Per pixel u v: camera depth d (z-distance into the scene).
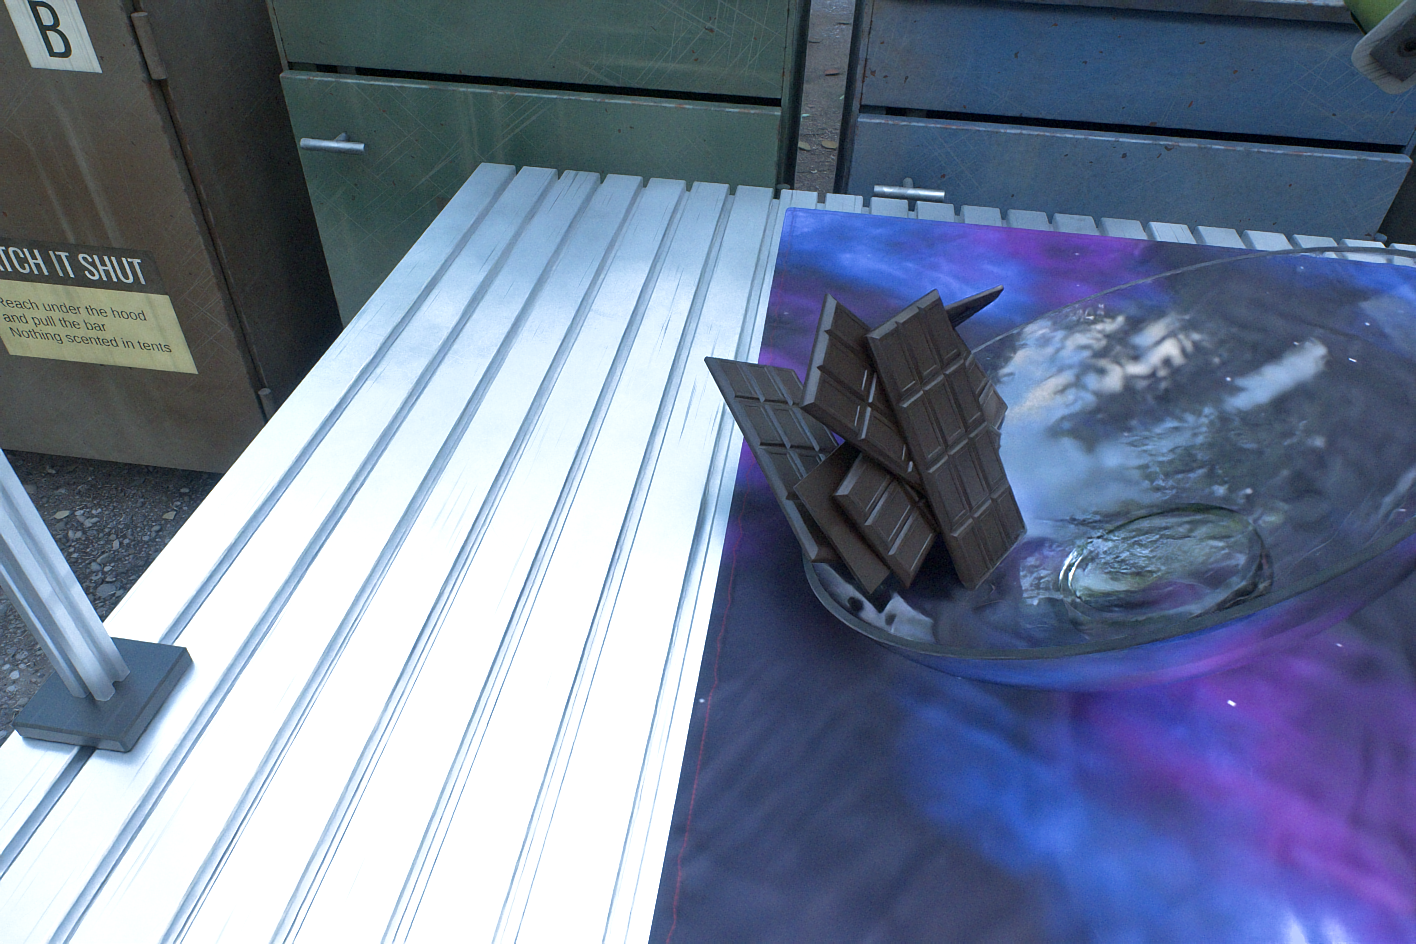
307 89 1.160
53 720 0.479
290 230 1.470
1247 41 1.015
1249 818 0.469
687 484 0.647
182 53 1.182
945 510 0.557
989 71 1.068
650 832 0.455
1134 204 1.118
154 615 0.548
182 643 0.533
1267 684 0.532
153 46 1.117
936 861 0.448
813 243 0.919
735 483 0.648
